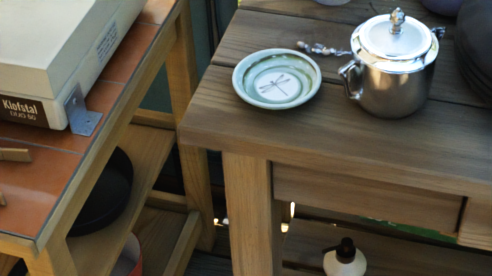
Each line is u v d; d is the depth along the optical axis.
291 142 0.777
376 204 0.838
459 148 0.759
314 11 0.935
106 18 1.054
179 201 1.654
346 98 0.820
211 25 1.460
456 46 0.815
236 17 0.934
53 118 0.976
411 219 0.838
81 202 1.036
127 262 1.580
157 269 1.570
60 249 0.969
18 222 0.907
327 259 1.168
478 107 0.806
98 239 1.305
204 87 0.845
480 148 0.757
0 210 0.922
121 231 1.315
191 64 1.361
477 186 0.732
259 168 0.838
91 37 1.019
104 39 1.059
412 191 0.806
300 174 0.840
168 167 1.822
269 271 0.975
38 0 1.020
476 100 0.807
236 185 0.871
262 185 0.857
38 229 0.898
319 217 1.397
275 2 0.953
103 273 1.254
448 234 0.845
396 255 1.318
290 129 0.791
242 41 0.900
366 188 0.824
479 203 0.765
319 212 1.396
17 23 0.985
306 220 1.410
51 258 0.947
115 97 1.059
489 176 0.730
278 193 0.875
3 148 0.967
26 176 0.961
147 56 1.138
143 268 1.574
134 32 1.164
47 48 0.942
